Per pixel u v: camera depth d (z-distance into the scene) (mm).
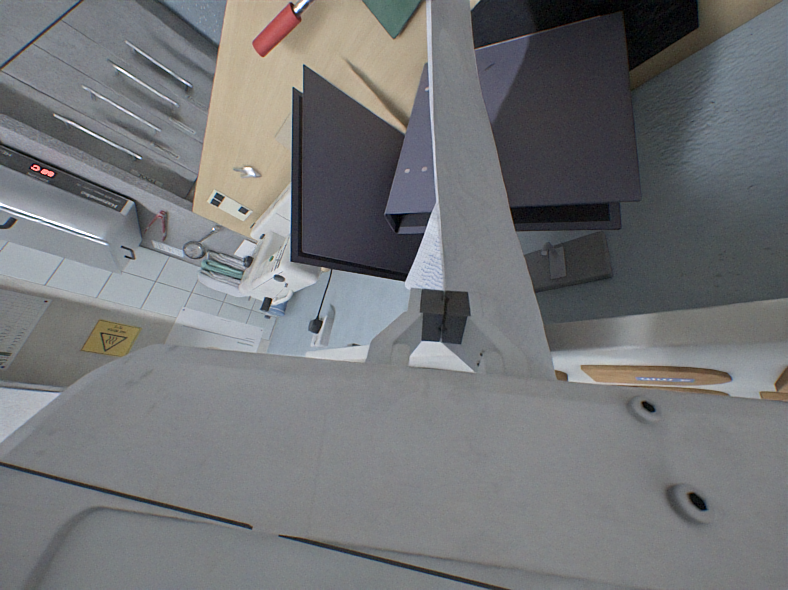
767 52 332
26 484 50
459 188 178
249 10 420
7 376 998
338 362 74
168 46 1061
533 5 369
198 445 57
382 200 475
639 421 60
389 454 56
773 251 272
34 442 55
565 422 60
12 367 1008
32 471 52
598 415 62
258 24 435
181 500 50
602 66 326
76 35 884
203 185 828
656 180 374
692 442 57
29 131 751
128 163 912
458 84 195
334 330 999
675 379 181
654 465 54
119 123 916
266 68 494
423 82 432
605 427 60
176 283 1384
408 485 52
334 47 449
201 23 1171
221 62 495
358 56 456
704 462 54
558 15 374
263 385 68
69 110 840
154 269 1335
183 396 65
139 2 1076
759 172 300
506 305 150
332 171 410
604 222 303
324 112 420
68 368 1097
